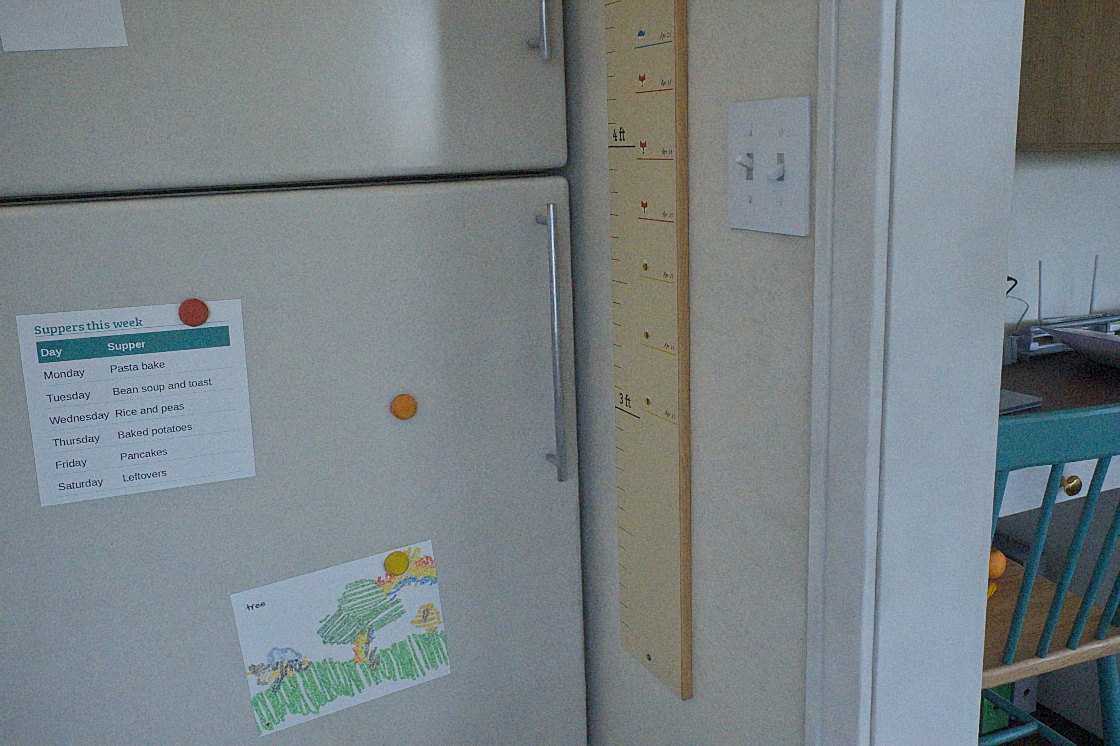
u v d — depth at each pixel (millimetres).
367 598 1238
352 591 1228
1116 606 1553
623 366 1198
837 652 899
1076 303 2508
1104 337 1928
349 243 1147
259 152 1088
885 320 812
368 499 1215
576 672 1389
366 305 1169
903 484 847
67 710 1115
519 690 1356
